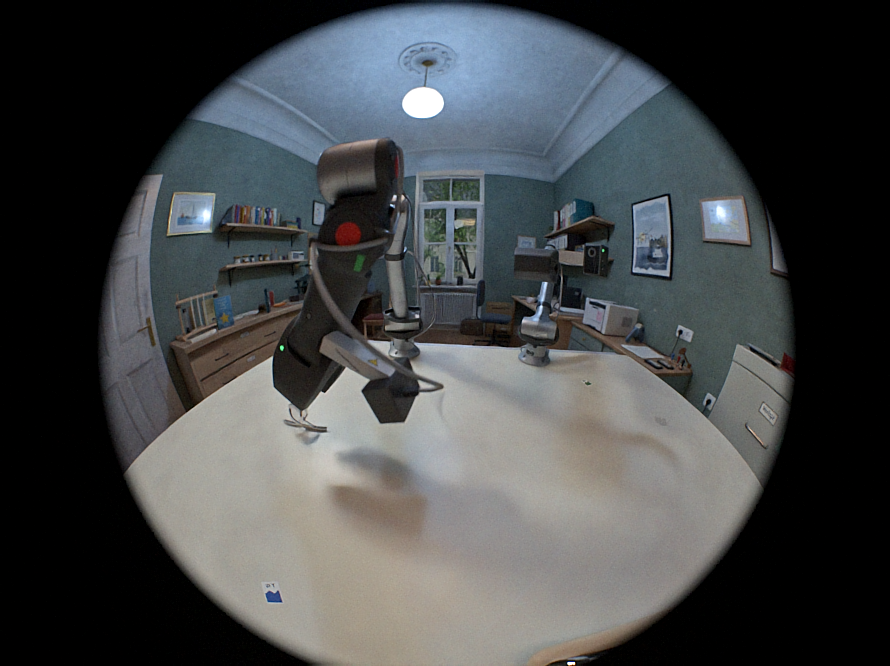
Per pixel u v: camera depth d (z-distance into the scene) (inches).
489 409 15.41
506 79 28.40
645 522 4.26
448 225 127.53
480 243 130.01
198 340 23.52
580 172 66.41
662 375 26.69
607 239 61.40
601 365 22.44
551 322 21.60
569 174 77.68
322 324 7.59
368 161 4.53
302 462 9.16
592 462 9.36
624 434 10.88
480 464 10.43
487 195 110.63
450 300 144.86
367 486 8.61
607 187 50.90
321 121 45.16
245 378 16.97
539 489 8.39
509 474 9.60
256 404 13.23
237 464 7.09
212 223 29.65
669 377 26.86
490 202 112.32
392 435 12.52
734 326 12.09
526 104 42.23
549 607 2.36
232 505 4.44
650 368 28.82
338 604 2.38
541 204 107.82
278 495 6.53
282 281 75.09
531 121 54.46
